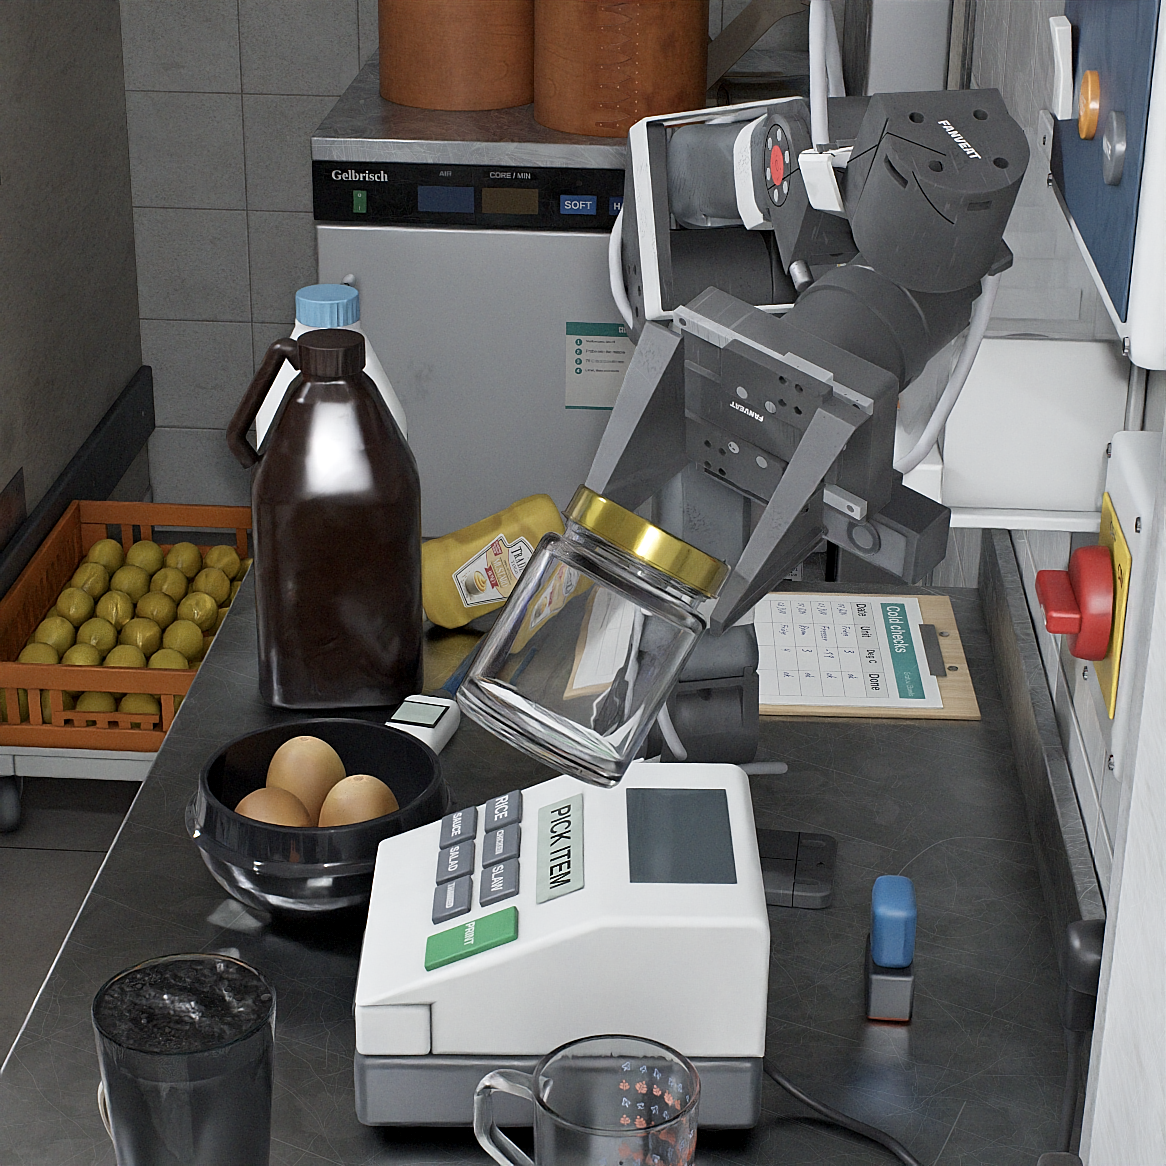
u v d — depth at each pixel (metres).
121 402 4.034
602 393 3.435
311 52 3.992
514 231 3.351
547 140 3.307
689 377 1.021
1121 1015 0.748
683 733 1.407
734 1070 1.223
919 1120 1.263
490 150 3.302
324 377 1.624
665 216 1.304
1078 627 0.973
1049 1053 1.320
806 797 1.586
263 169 4.076
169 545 3.733
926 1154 1.236
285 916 1.418
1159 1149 0.679
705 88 3.396
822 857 1.493
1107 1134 0.765
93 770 3.221
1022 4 1.892
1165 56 0.783
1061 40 0.960
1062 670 1.537
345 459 1.627
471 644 1.798
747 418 1.011
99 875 1.483
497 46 3.442
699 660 1.395
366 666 1.679
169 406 4.259
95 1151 1.230
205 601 3.439
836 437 0.961
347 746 1.518
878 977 1.335
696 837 1.263
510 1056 1.224
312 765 1.466
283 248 4.130
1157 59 0.789
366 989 1.218
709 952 1.195
